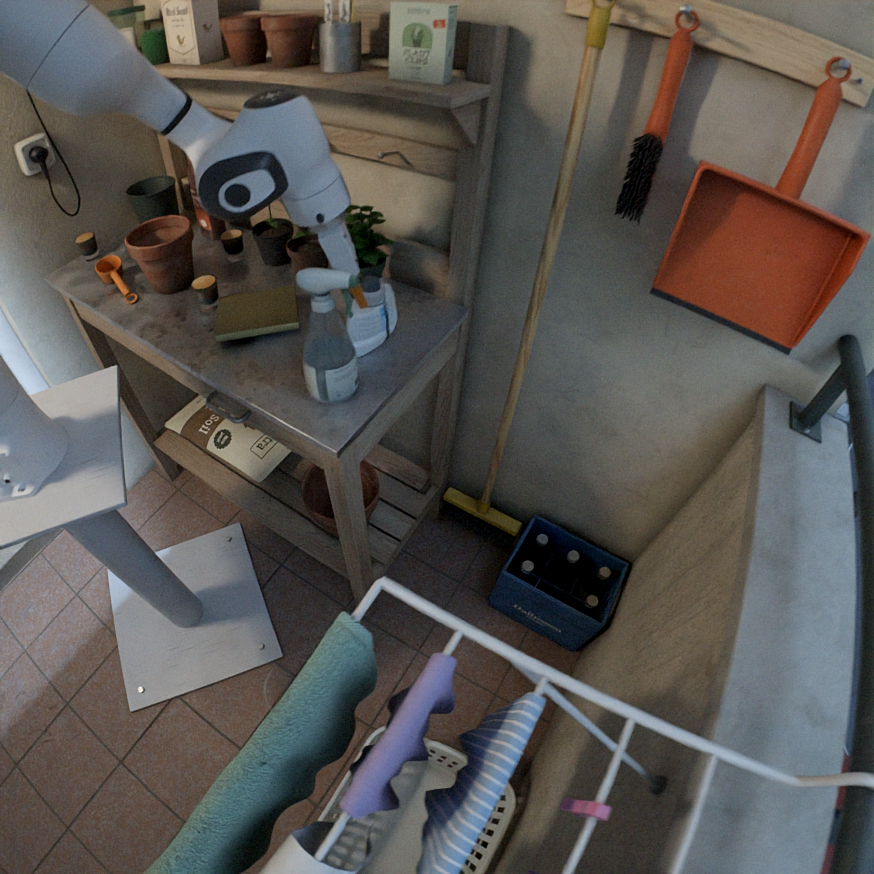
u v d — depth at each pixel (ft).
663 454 3.180
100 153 3.174
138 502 4.974
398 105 2.468
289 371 2.549
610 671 3.016
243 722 3.644
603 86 1.907
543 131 2.199
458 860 0.822
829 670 1.388
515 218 2.619
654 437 3.128
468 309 3.022
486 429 3.988
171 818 3.004
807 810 1.072
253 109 1.553
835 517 1.847
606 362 2.950
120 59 1.192
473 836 0.860
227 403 2.740
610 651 3.298
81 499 2.102
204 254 3.316
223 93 2.958
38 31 0.950
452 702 1.404
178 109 1.646
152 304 2.888
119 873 2.603
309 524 4.247
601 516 3.962
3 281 2.911
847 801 0.771
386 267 3.213
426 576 4.743
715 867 0.991
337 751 1.395
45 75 1.058
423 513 4.547
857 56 1.237
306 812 3.213
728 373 2.535
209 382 2.494
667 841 1.108
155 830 2.910
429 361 2.954
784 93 1.524
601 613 3.976
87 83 1.151
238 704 3.742
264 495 4.402
